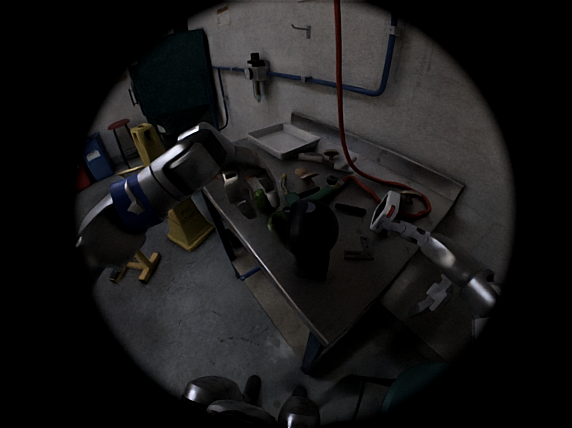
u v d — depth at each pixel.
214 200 0.532
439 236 0.266
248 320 1.118
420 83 0.475
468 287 0.214
